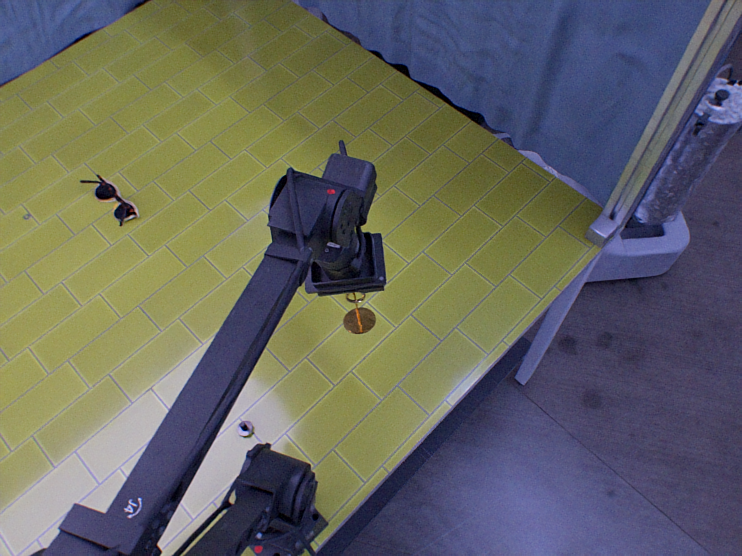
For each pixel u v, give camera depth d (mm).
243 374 450
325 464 920
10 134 1281
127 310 1063
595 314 1990
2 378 1008
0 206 1187
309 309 1051
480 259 1088
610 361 1909
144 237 1138
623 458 1761
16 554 873
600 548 1646
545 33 970
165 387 990
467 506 1712
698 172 1607
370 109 1279
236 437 945
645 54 878
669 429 1797
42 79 1360
